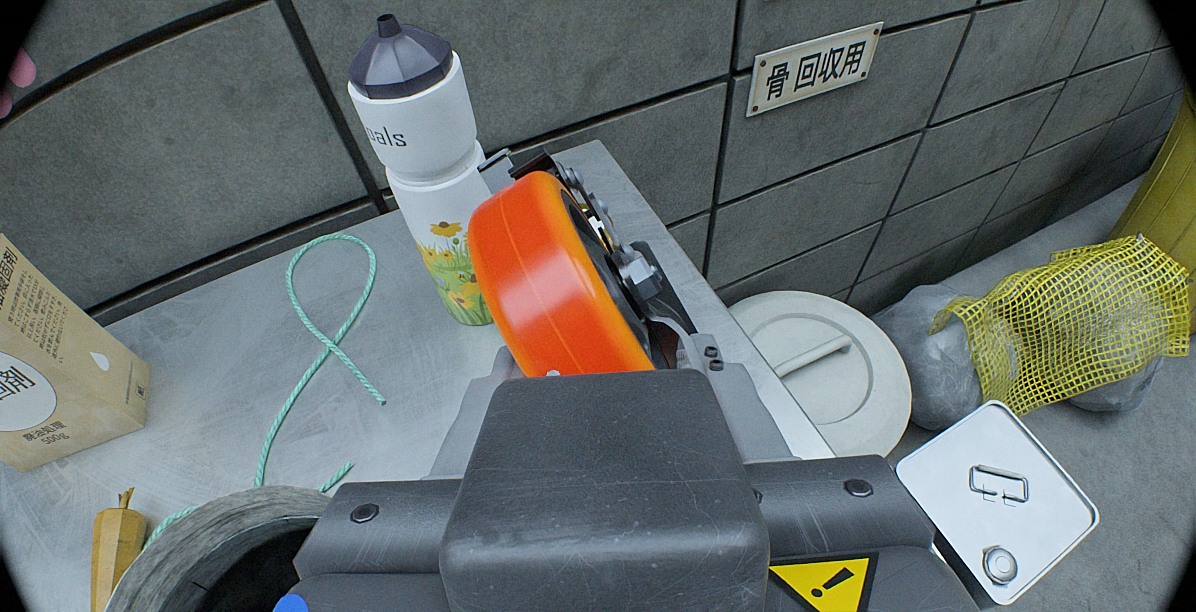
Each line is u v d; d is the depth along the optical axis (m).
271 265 0.482
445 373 0.405
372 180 0.521
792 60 0.610
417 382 0.402
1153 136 1.381
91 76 0.336
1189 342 1.232
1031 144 1.047
